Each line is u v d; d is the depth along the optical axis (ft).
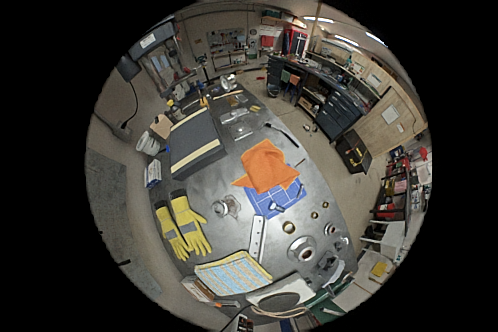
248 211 0.872
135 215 0.429
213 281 0.460
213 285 0.428
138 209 0.524
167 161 1.028
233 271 0.557
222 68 6.748
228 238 0.760
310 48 2.577
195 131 0.985
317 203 0.896
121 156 0.426
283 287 0.410
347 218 3.188
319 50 2.294
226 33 2.935
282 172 0.953
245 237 0.773
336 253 0.626
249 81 7.065
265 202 0.898
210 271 0.523
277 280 0.549
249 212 0.868
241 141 1.139
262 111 1.339
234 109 1.354
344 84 2.594
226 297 0.373
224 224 0.813
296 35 3.654
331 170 4.123
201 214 0.831
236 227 0.809
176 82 0.818
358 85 2.064
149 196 0.816
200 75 6.189
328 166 4.196
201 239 0.681
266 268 0.630
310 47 2.510
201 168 0.987
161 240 0.620
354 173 3.716
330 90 3.768
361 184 3.820
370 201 3.364
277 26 2.951
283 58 3.485
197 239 0.680
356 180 3.919
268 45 5.395
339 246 0.663
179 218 0.688
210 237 0.746
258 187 0.869
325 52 2.136
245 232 0.793
